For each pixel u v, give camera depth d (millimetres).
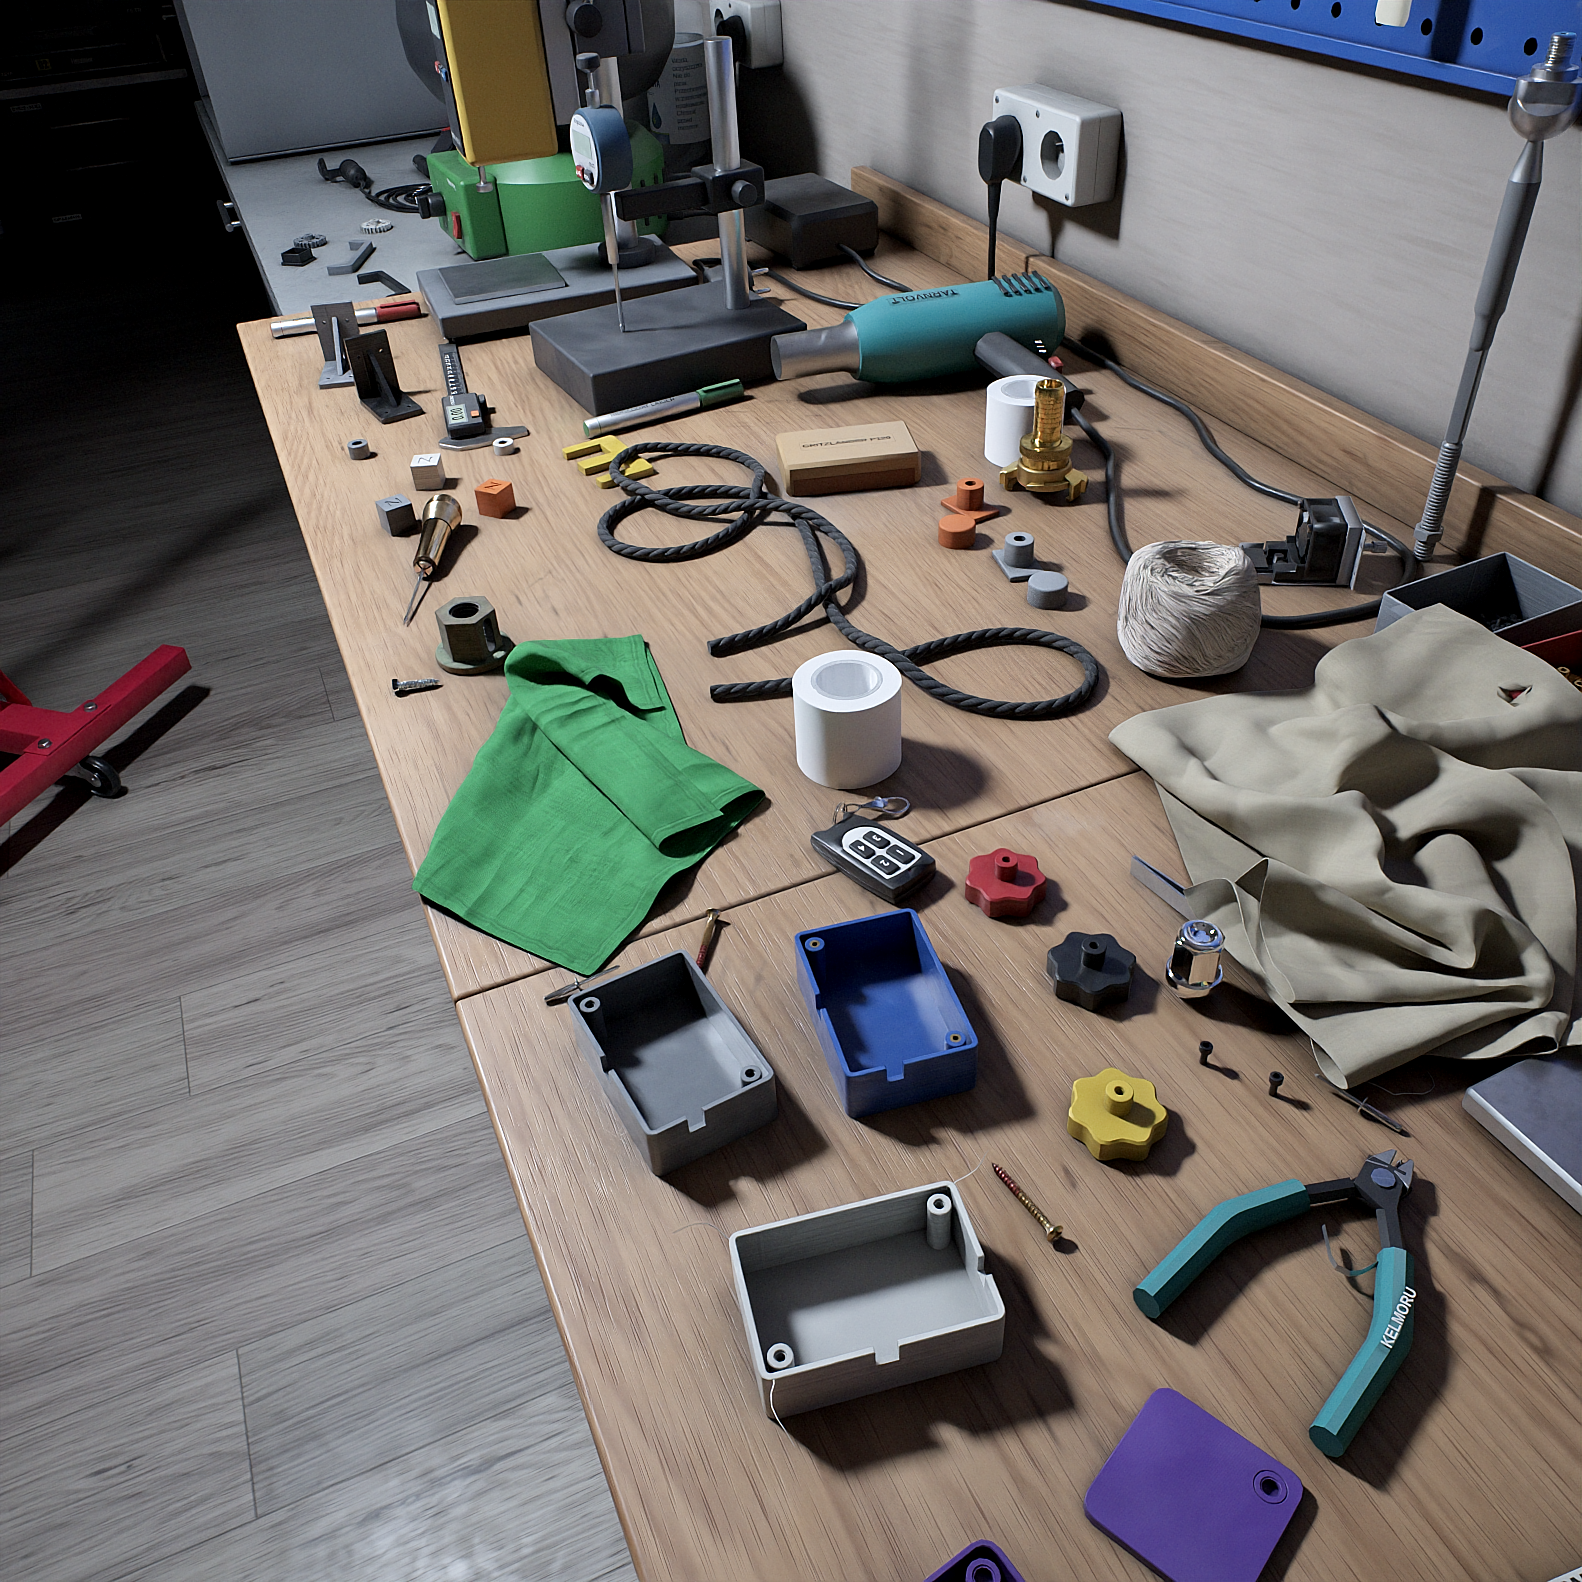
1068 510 938
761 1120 534
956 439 1038
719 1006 556
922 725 746
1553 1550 402
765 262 1402
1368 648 727
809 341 1081
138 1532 1292
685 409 1094
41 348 3938
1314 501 845
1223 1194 503
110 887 2035
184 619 2659
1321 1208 496
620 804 684
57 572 2838
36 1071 1754
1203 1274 478
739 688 769
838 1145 528
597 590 880
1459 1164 509
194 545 2907
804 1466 432
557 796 706
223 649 2563
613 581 888
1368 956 576
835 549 909
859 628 828
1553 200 760
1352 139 877
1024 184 1162
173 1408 1387
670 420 1091
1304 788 669
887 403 1098
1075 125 1073
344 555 934
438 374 1195
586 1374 459
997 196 1179
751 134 1783
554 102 1201
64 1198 1597
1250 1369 450
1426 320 864
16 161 4348
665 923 631
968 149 1305
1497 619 787
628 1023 580
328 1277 1498
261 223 1751
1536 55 728
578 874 654
